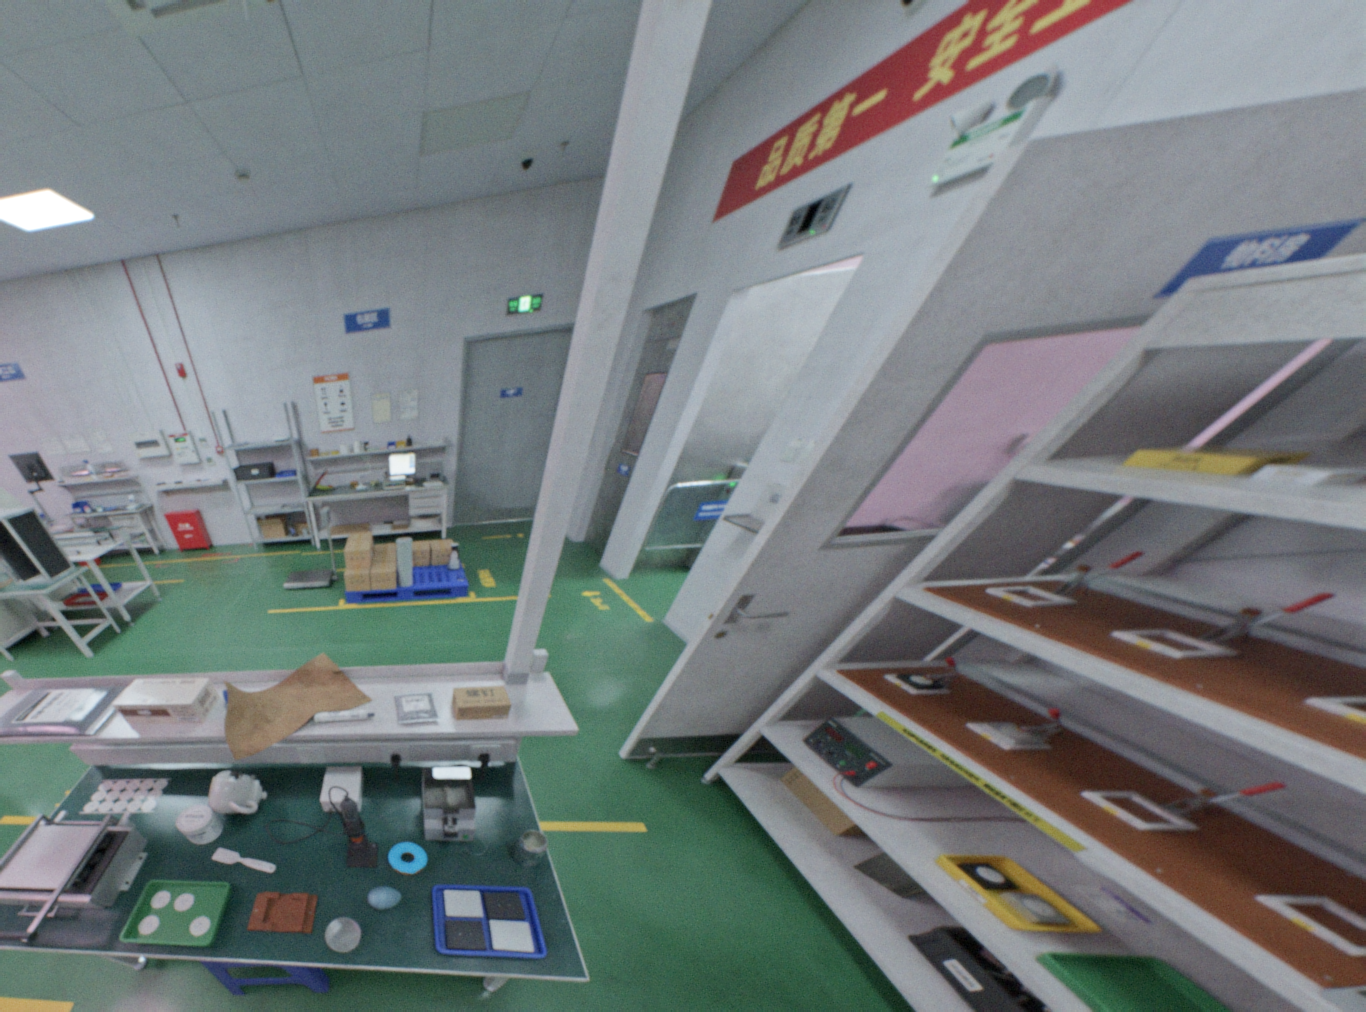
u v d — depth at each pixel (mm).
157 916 988
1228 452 773
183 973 1525
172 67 1907
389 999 1398
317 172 2937
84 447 5419
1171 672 786
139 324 4461
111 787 1365
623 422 3912
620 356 3749
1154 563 1076
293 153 2678
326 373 4677
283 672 1048
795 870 1608
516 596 3837
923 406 993
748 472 2396
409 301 4193
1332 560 893
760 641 1541
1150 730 1070
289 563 5277
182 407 5015
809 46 1978
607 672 2756
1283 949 685
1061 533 1218
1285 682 739
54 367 4796
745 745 1736
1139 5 1104
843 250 1853
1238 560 994
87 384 4900
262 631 3767
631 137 398
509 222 3763
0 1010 1486
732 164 2441
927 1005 1147
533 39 1995
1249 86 966
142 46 1779
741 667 1641
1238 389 959
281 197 3232
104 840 1073
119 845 1062
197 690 946
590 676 2739
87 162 2515
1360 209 759
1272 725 683
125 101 2075
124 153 2473
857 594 1383
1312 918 715
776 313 2687
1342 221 770
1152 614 935
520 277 4018
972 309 866
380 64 2034
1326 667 758
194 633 3874
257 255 4019
